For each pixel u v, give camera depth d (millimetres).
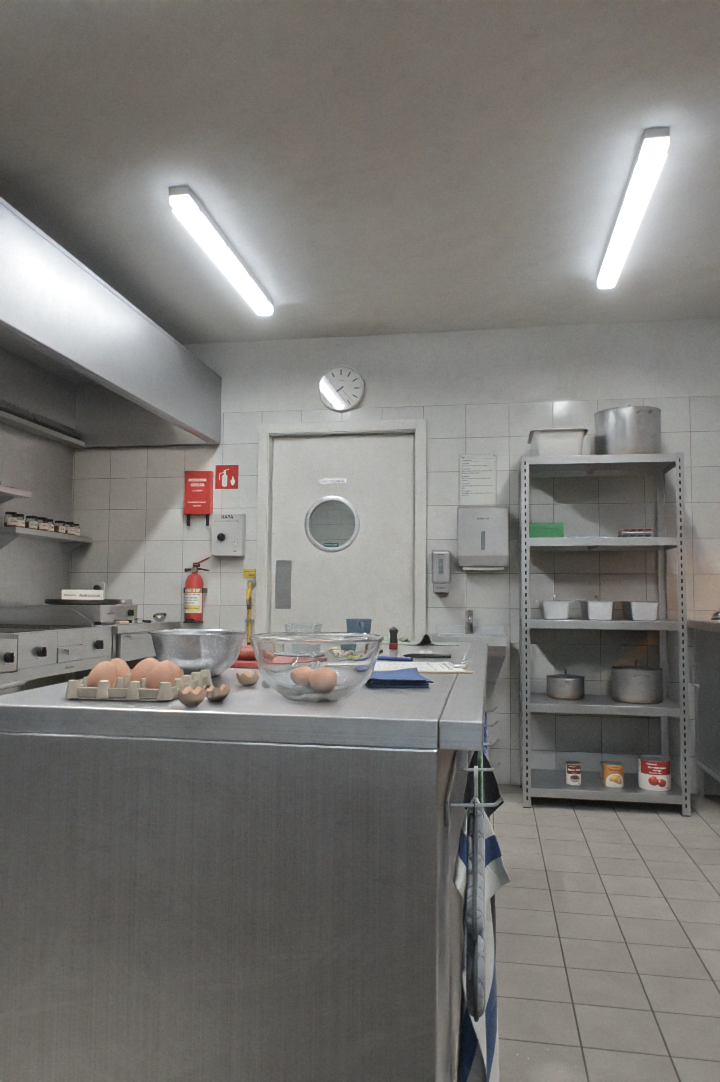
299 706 1159
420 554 4533
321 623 4665
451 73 2338
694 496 4305
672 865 3080
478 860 1176
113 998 1097
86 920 1111
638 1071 1739
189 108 2517
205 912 1082
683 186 2970
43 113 2549
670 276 3803
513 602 4438
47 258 2918
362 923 1043
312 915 1056
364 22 2133
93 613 4069
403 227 3318
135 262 3690
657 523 4315
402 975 1030
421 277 3838
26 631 3415
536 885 2855
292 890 1062
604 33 2167
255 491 4748
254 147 2733
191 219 3106
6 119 2583
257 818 1077
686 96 2437
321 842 1060
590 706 3879
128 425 4879
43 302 2891
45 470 4661
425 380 4618
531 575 4431
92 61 2298
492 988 1415
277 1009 1056
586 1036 1876
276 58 2279
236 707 1144
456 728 1038
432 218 3237
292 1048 1049
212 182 2968
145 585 4833
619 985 2124
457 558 4401
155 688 1208
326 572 4680
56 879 1123
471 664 1895
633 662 4305
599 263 3661
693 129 2608
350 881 1050
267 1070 1053
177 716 1107
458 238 3417
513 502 4475
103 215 3233
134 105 2503
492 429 4522
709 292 3998
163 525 4838
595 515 4391
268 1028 1056
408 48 2233
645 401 4384
